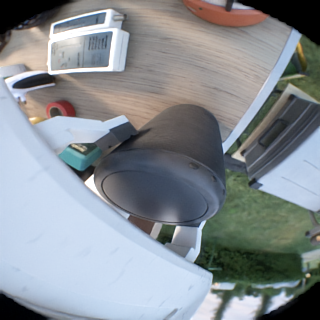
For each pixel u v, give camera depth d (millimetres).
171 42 109
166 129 77
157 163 55
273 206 1213
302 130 217
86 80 169
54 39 99
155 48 118
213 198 59
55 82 180
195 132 79
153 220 94
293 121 255
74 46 108
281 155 268
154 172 57
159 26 94
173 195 66
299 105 239
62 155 216
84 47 108
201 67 124
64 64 129
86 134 62
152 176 60
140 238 50
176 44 109
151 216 90
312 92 453
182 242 91
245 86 125
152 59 130
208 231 2034
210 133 90
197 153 62
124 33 99
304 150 218
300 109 234
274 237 1759
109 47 106
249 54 94
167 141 65
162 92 161
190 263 65
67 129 51
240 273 1719
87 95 188
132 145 65
